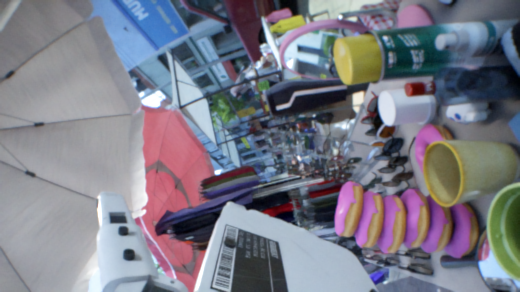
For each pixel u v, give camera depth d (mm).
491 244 154
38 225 853
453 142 163
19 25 598
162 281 64
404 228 294
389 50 151
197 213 1602
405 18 197
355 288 85
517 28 70
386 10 157
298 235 108
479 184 157
